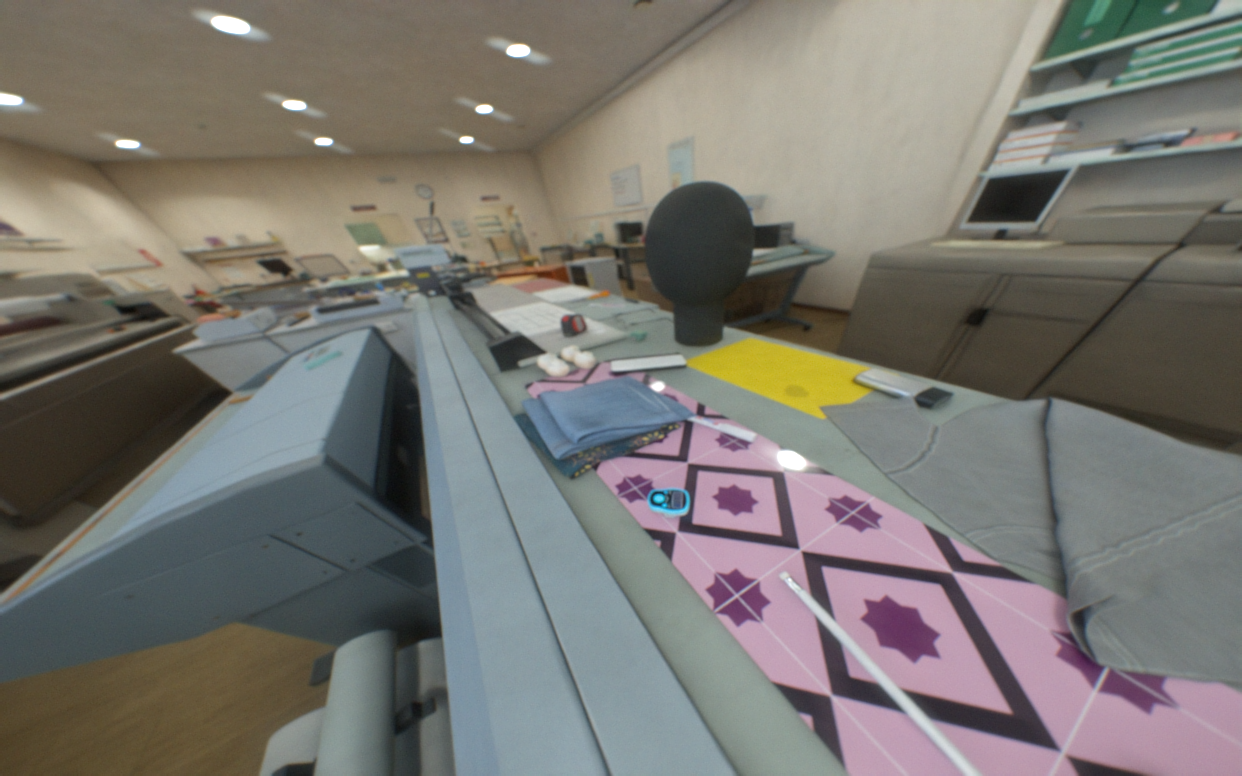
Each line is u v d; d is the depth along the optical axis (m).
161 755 0.855
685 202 0.514
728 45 3.020
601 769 0.169
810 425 0.432
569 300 1.299
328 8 2.339
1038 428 0.379
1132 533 0.258
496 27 2.779
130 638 0.553
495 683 0.205
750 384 0.546
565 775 0.168
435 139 5.647
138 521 0.548
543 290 1.583
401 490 0.823
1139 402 1.331
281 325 2.165
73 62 2.591
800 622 0.230
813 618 0.232
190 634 0.602
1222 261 1.058
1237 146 1.502
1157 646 0.198
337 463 0.590
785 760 0.176
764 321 3.417
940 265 1.631
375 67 3.174
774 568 0.266
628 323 0.938
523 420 0.504
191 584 0.550
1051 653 0.202
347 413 0.785
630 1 2.648
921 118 2.261
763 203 3.497
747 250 0.563
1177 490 0.287
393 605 0.866
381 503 0.655
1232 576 0.227
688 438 0.430
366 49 2.871
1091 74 1.695
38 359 1.629
